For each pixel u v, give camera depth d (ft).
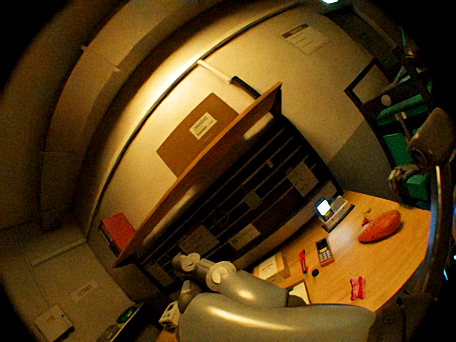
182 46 2.570
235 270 0.243
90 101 2.111
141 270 3.520
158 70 2.791
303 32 1.879
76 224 4.432
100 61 1.528
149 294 3.971
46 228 2.724
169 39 2.587
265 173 2.538
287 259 2.227
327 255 1.460
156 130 3.006
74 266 3.188
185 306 0.191
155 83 2.856
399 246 0.621
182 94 2.771
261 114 2.218
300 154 2.359
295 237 2.591
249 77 2.447
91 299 2.885
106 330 2.328
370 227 1.017
